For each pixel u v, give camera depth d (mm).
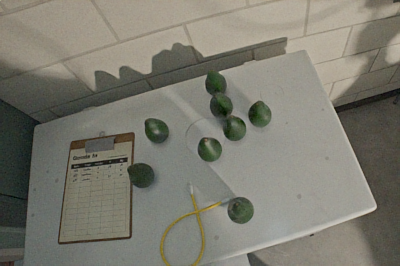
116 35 773
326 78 1351
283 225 691
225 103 769
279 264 1394
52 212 725
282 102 853
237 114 842
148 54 877
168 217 712
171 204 728
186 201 730
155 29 798
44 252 675
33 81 809
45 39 696
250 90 878
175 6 749
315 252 1412
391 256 1374
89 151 801
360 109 1782
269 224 694
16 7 596
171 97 881
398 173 1577
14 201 771
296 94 863
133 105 875
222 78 814
